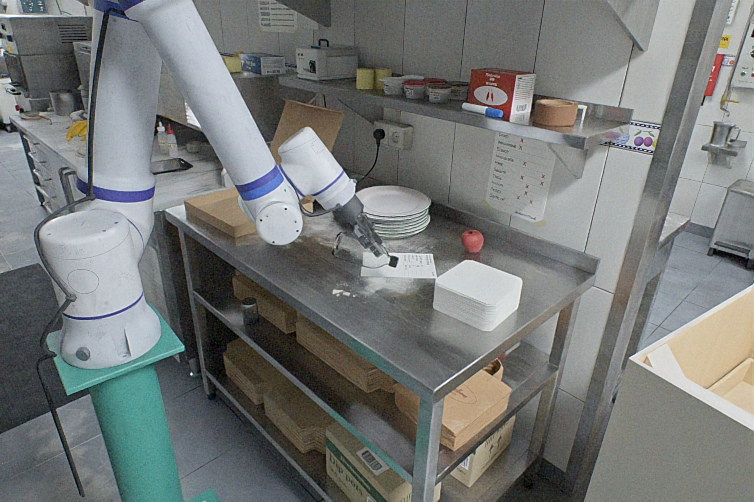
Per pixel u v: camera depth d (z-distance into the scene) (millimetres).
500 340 1125
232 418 2066
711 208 3774
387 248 1537
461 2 1520
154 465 1215
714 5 1078
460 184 1726
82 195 1072
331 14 1945
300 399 1784
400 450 1239
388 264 1306
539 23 1366
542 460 1821
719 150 3460
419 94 1501
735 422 927
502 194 1611
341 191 1204
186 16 864
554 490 1795
